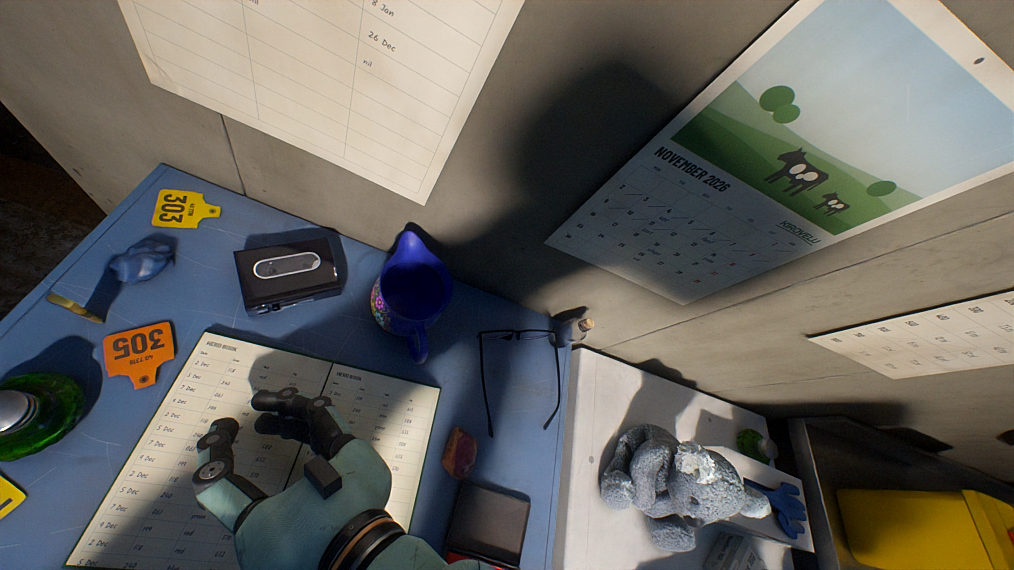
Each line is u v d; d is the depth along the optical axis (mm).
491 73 294
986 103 237
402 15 265
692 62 257
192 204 488
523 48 272
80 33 343
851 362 579
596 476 621
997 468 878
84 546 324
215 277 465
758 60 243
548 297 602
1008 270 357
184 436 381
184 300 441
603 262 474
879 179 298
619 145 326
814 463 793
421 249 474
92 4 314
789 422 864
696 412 778
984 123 247
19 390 323
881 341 499
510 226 460
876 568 737
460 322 582
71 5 319
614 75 275
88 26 334
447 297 471
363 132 368
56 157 544
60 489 340
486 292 626
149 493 353
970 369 525
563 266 513
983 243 336
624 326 636
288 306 463
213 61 330
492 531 473
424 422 485
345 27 281
